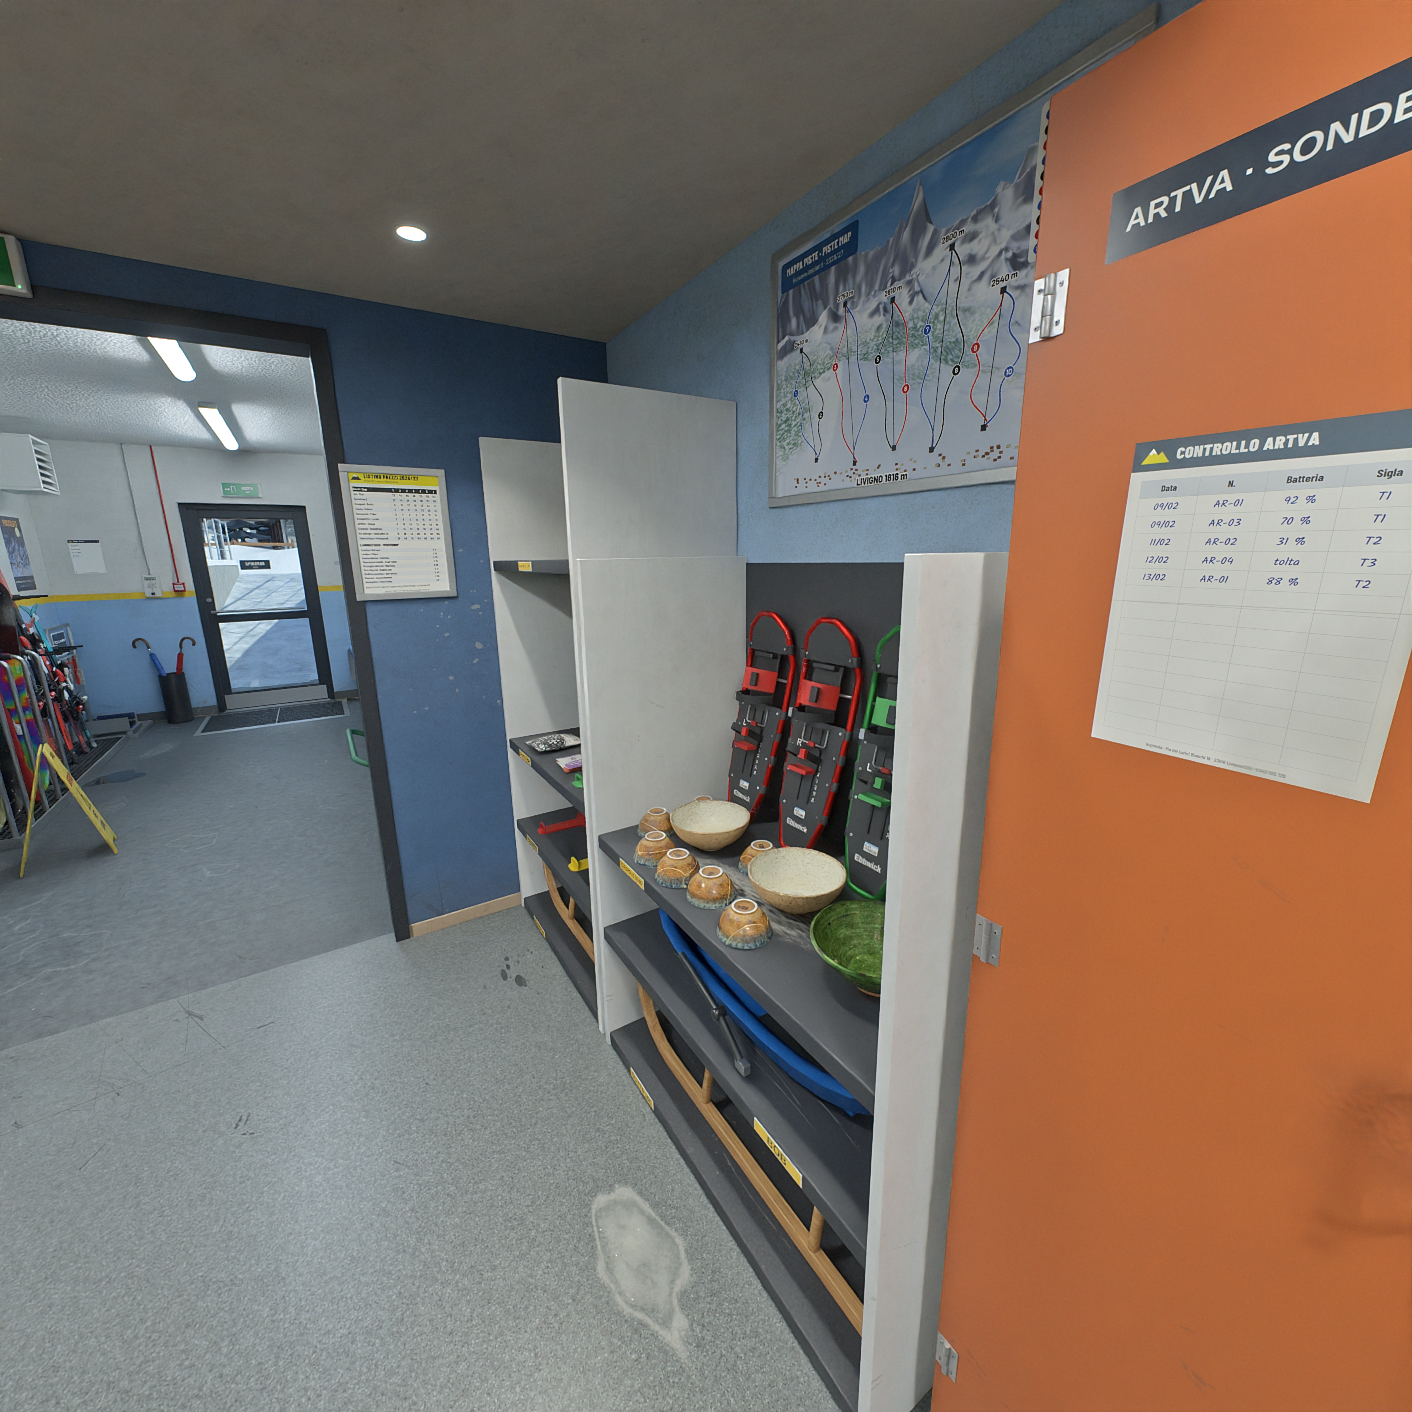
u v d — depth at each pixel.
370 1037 1.976
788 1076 1.296
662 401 1.696
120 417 4.590
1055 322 0.634
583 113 1.206
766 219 1.599
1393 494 0.455
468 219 1.573
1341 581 0.484
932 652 0.746
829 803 1.548
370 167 1.359
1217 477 0.541
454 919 2.574
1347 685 0.489
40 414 4.456
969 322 1.177
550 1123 1.664
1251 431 0.518
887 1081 0.869
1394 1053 0.495
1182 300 0.546
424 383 2.178
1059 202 0.619
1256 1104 0.579
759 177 1.421
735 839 1.619
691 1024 1.445
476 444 2.304
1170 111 0.536
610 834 1.767
